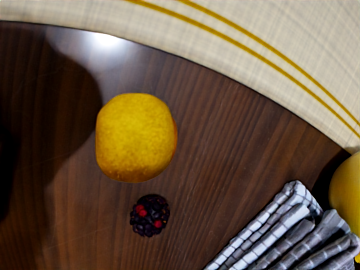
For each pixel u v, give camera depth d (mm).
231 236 175
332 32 85
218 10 66
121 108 62
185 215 143
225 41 78
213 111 103
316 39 87
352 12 76
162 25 65
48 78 62
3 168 76
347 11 75
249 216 167
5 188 82
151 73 80
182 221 146
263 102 109
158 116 69
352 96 122
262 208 167
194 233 157
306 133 133
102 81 74
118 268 151
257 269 150
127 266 153
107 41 63
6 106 60
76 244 123
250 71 92
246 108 108
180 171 121
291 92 108
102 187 108
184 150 113
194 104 97
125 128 64
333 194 151
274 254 146
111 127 63
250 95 103
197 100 97
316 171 162
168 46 73
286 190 155
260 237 160
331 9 74
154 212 112
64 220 110
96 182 105
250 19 73
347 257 115
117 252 141
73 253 126
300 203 142
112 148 66
